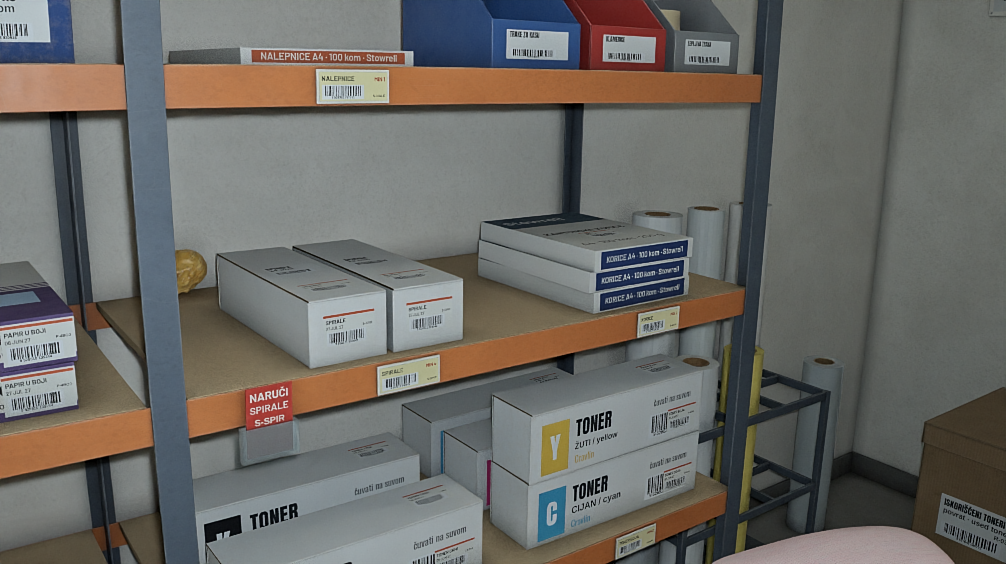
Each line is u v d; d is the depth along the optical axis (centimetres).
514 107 175.0
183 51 111.6
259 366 106.0
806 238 242.8
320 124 151.4
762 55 141.9
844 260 256.5
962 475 204.8
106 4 127.4
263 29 142.2
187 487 96.4
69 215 128.9
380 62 103.1
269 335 115.5
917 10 245.9
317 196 153.8
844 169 247.3
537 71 113.8
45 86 80.4
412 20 127.6
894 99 255.3
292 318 108.3
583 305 133.5
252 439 99.2
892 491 268.9
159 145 87.4
